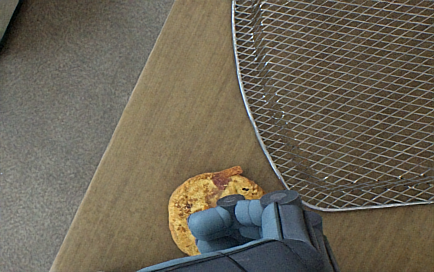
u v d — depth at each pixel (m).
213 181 0.238
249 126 0.245
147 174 0.265
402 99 0.217
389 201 0.213
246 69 0.251
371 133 0.220
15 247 1.095
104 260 0.268
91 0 1.117
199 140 0.256
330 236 0.221
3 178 1.143
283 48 0.244
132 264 0.261
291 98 0.228
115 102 1.044
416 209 0.208
